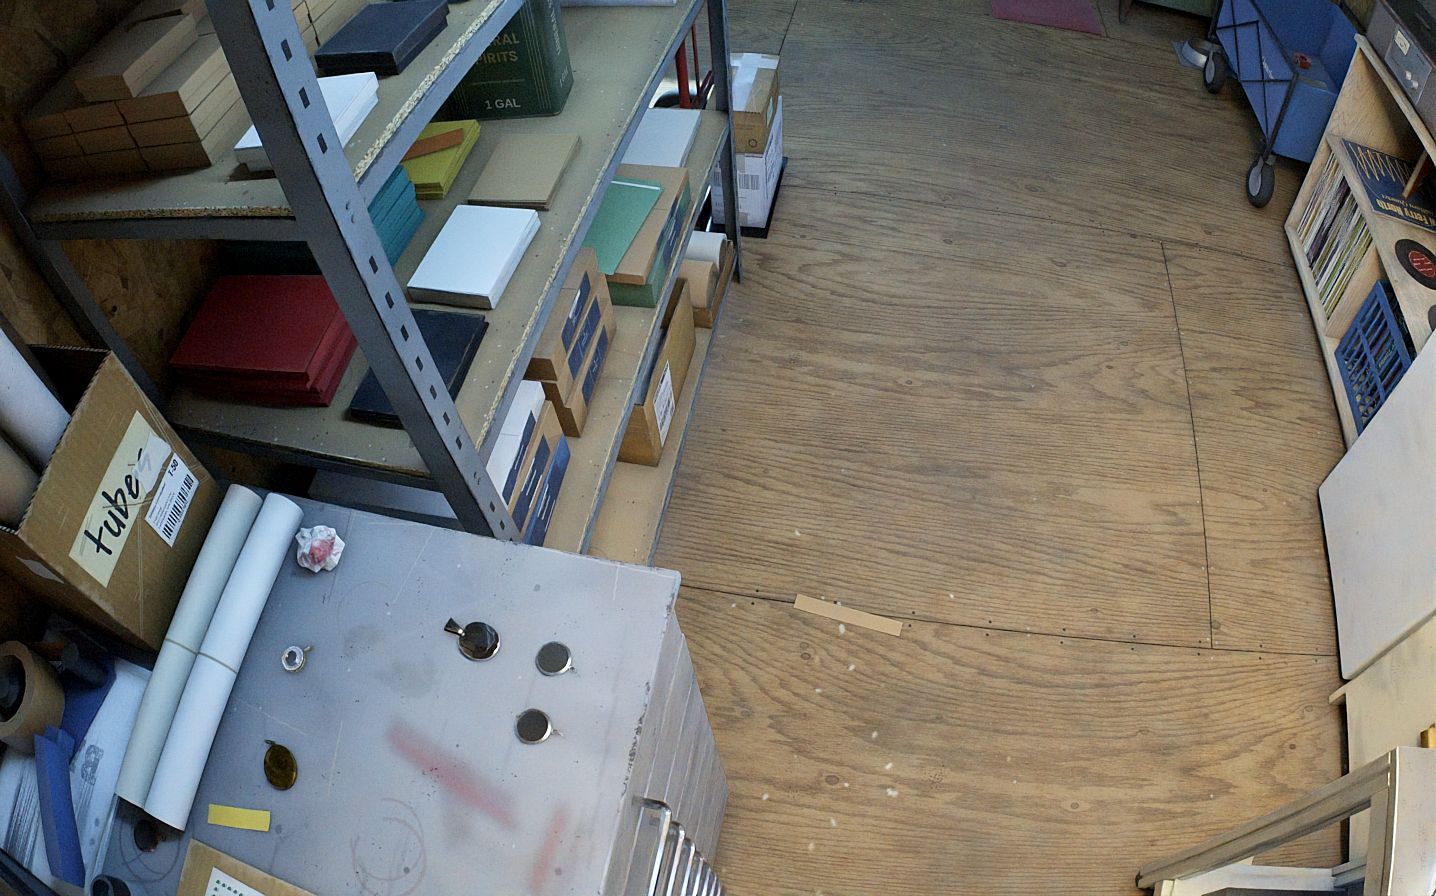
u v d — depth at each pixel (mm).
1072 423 1888
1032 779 1436
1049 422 1892
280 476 1161
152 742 583
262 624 692
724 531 1764
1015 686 1545
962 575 1686
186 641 641
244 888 541
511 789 612
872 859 1370
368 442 832
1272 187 2223
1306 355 1990
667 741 782
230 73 567
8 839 525
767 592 1682
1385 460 1405
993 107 2615
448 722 644
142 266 814
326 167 507
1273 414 1882
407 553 735
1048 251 2213
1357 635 1409
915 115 2584
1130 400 1920
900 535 1744
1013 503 1776
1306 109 1980
